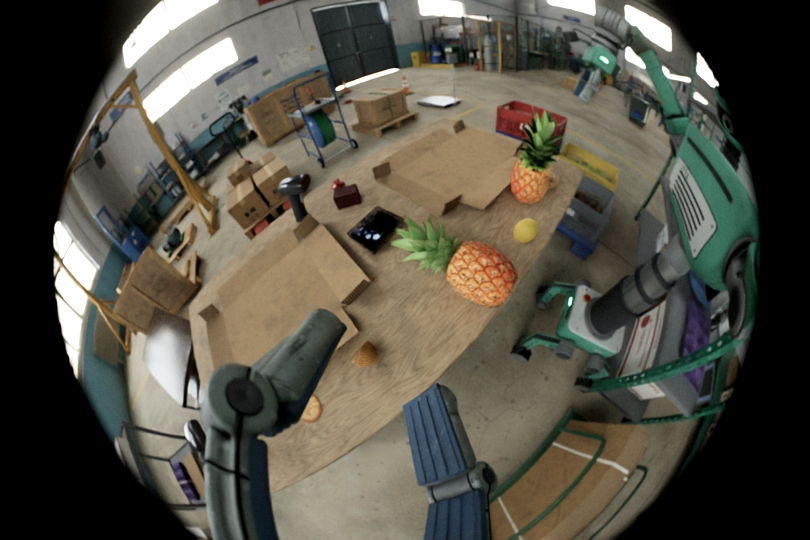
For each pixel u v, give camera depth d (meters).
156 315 0.990
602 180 1.151
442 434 0.061
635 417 0.449
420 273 0.488
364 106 2.499
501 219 0.540
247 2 1.710
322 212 0.673
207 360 0.415
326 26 4.325
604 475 0.198
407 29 5.844
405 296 0.461
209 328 0.459
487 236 0.516
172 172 3.617
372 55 6.285
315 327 0.059
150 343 0.825
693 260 0.154
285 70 4.514
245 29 2.522
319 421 0.325
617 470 0.181
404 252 0.528
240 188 1.800
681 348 0.295
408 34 6.062
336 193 0.634
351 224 0.615
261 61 3.754
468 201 0.581
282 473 0.245
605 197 1.119
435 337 0.401
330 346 0.057
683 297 0.392
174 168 1.627
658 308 0.574
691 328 0.297
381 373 0.375
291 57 4.308
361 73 6.616
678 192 0.214
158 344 0.816
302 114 1.822
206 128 3.854
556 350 0.704
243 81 3.816
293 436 0.304
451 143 0.798
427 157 0.755
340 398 0.352
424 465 0.054
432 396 0.078
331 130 2.232
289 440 0.297
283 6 2.644
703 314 0.268
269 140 3.494
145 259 0.978
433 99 3.232
